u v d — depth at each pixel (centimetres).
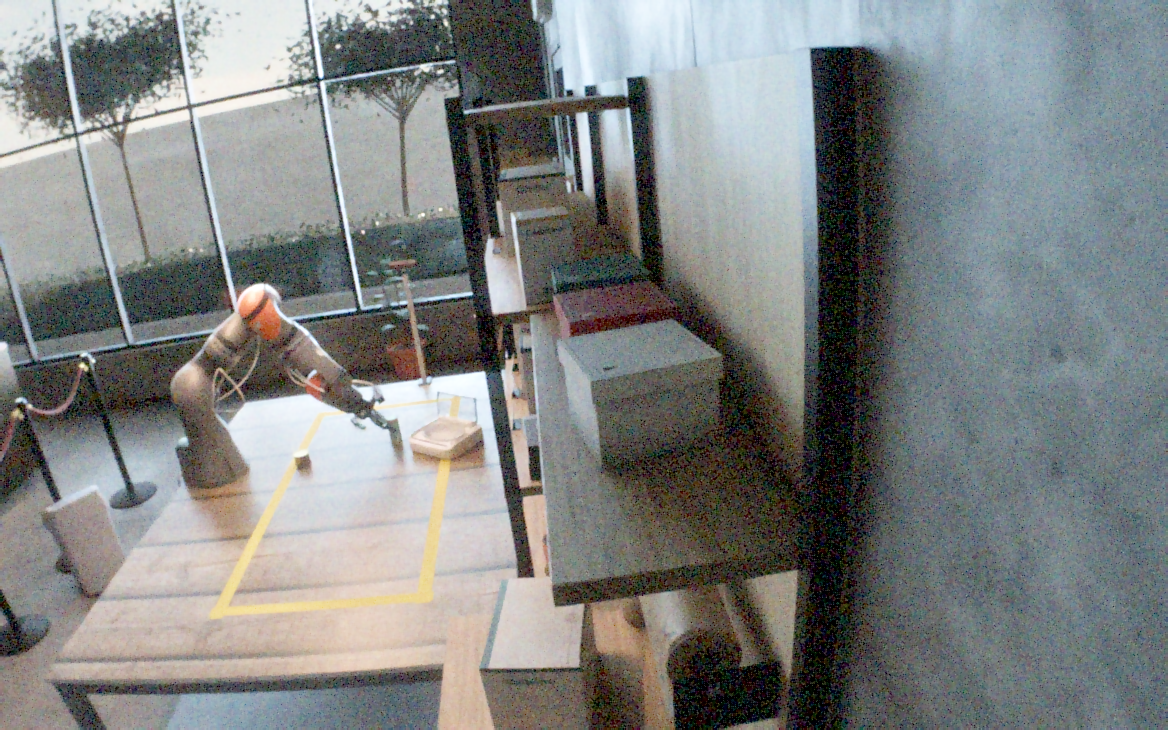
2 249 525.0
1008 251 31.2
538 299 135.4
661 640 85.0
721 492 68.9
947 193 35.8
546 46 417.1
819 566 56.2
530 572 149.6
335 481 254.7
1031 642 31.6
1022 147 28.7
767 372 72.4
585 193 270.7
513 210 173.8
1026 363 30.9
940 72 34.1
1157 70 19.9
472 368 560.5
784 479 69.6
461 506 231.2
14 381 449.8
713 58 76.2
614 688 128.2
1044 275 28.7
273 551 214.7
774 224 63.8
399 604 186.5
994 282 32.8
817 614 58.0
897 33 37.5
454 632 147.2
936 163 36.4
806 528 56.3
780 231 62.5
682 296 111.8
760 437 77.9
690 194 96.0
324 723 208.4
